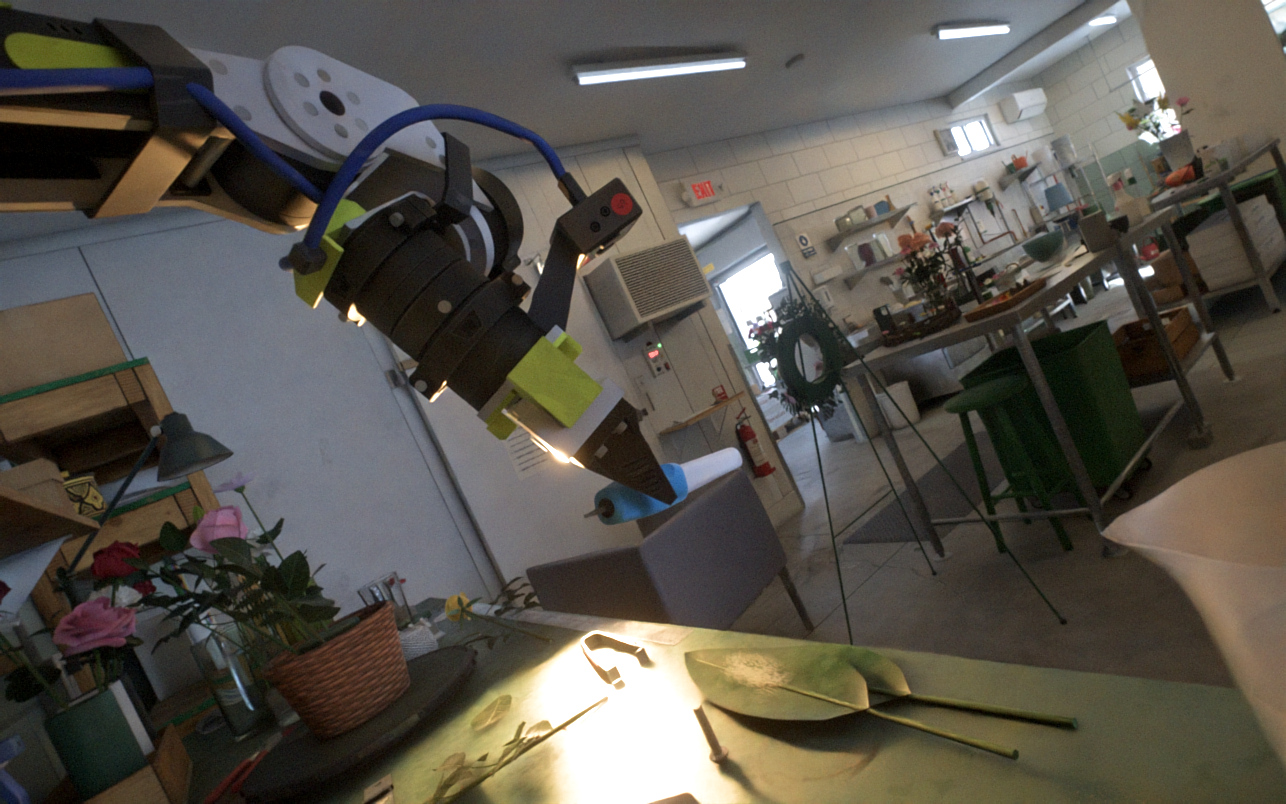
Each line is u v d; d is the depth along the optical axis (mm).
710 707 584
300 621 904
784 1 3397
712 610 2234
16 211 238
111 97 215
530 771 619
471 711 839
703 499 2391
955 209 6804
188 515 1654
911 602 2488
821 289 5248
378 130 280
